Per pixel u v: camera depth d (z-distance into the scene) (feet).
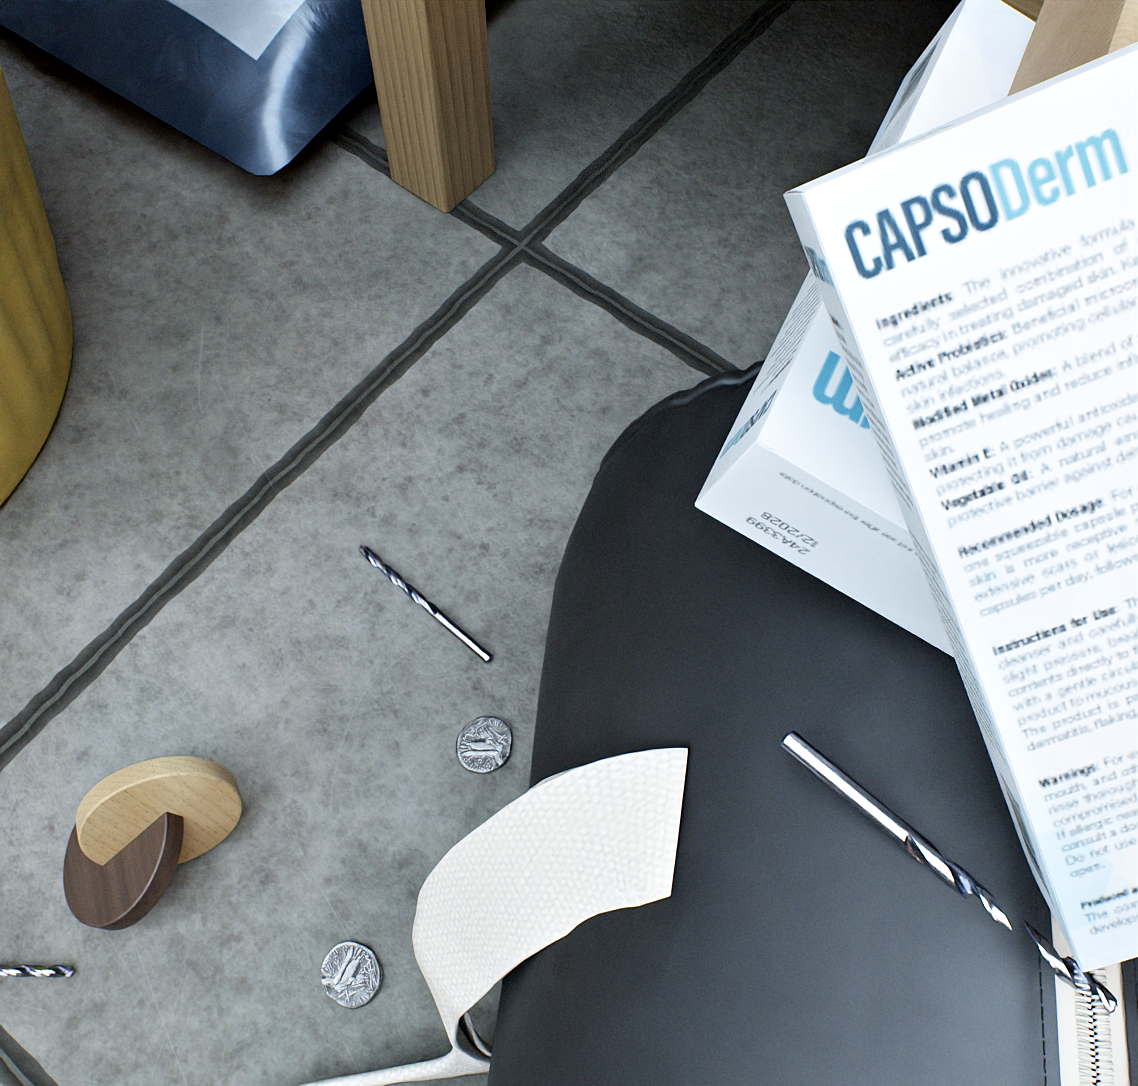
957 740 0.825
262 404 1.888
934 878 0.787
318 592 1.740
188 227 2.055
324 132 2.161
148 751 1.627
